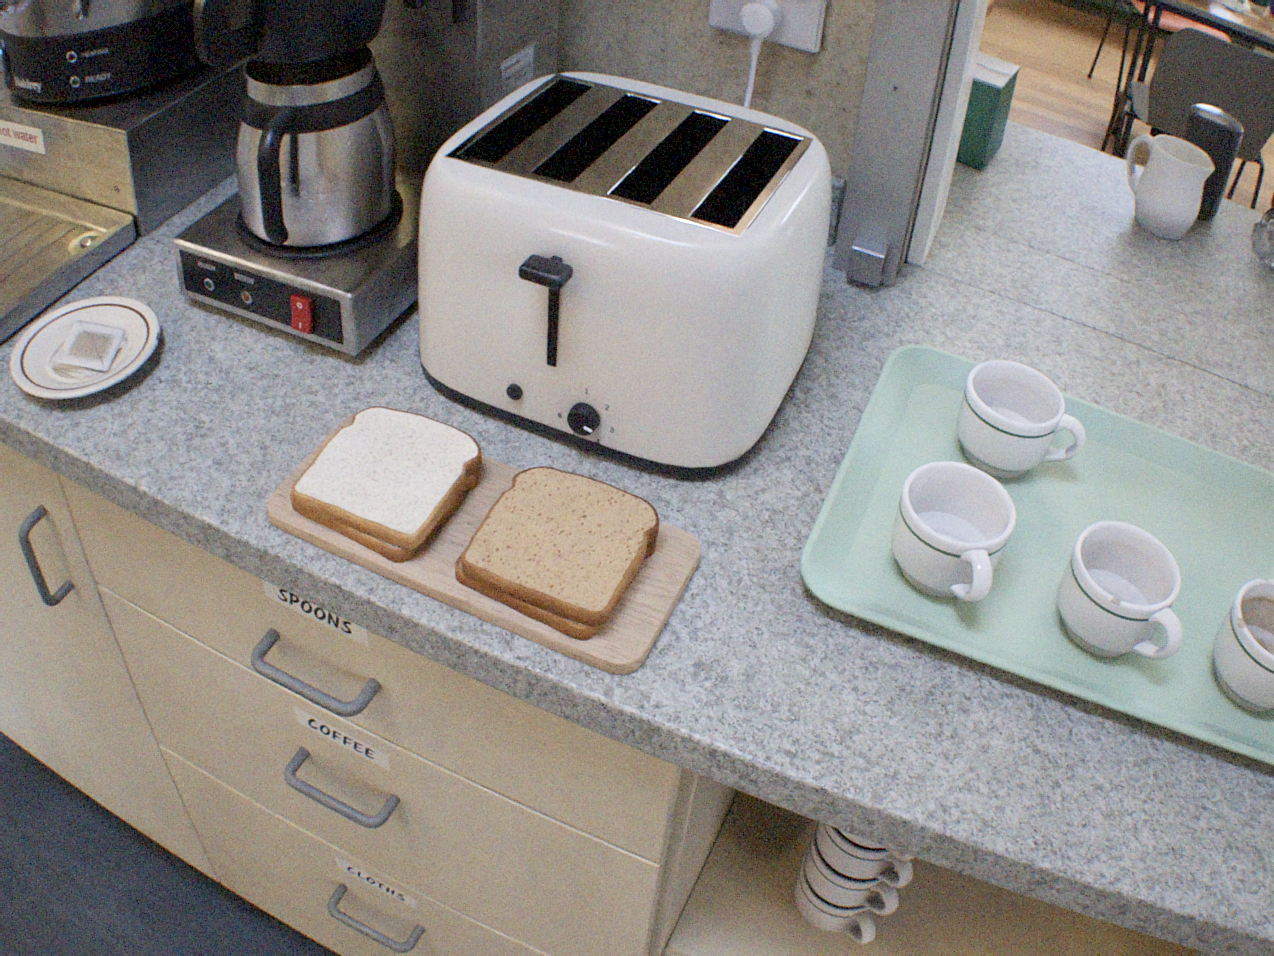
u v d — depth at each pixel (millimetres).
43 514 946
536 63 1038
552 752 794
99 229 1060
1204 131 1214
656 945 961
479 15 909
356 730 908
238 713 1000
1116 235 1220
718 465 840
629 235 744
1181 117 2657
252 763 1057
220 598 881
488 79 962
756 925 1001
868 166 1013
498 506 763
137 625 994
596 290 770
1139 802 653
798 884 991
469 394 878
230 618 893
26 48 976
